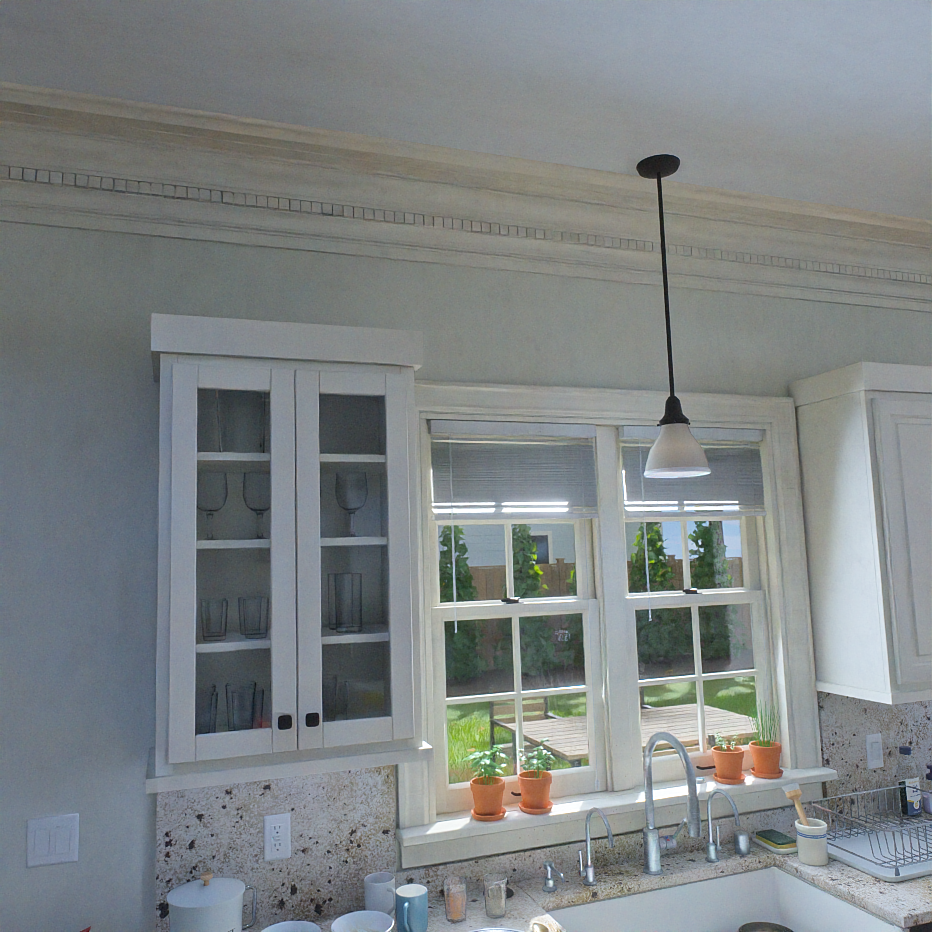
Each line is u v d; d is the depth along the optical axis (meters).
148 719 2.102
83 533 2.102
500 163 2.361
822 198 2.688
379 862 2.236
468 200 2.493
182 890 1.917
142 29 1.736
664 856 2.521
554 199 2.575
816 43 1.856
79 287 2.169
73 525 2.097
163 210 2.248
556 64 1.908
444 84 1.975
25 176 2.103
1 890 1.948
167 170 2.215
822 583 2.800
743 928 2.362
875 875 2.302
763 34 1.818
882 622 2.561
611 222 2.676
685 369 2.800
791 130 2.242
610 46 1.846
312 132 2.158
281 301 2.350
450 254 2.534
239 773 1.843
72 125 2.079
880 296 3.124
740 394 2.867
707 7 1.722
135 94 1.974
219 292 2.293
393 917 2.150
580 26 1.772
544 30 1.782
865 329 3.104
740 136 2.267
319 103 2.040
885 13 1.757
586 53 1.869
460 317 2.536
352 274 2.433
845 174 2.518
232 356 1.964
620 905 2.303
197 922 1.848
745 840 2.518
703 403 2.793
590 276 2.698
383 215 2.428
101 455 2.139
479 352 2.544
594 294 2.712
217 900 1.872
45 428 2.101
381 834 2.247
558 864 2.411
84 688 2.061
